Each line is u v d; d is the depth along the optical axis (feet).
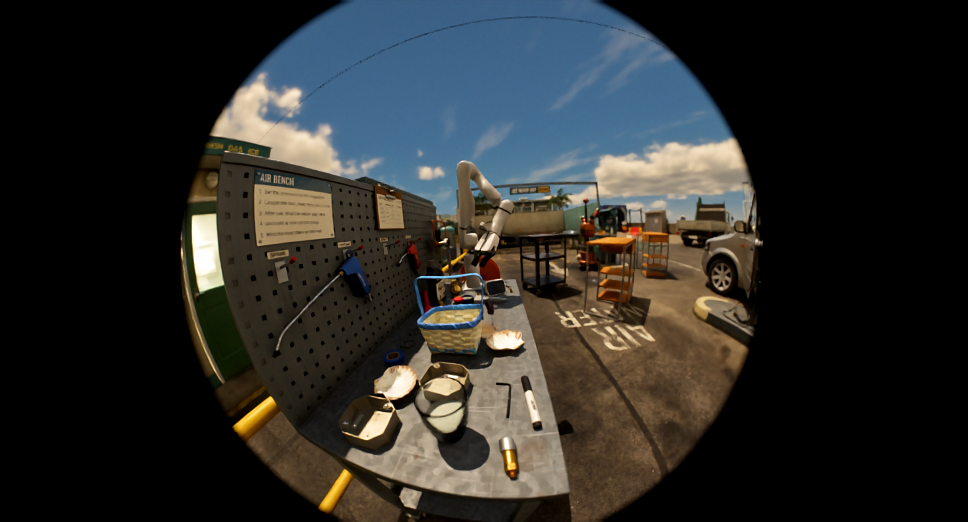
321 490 1.054
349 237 1.544
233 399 1.839
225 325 3.011
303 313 0.997
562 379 4.050
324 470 1.527
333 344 1.221
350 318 1.471
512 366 1.424
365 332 1.644
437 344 1.592
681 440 1.115
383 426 0.855
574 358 4.750
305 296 1.035
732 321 2.529
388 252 2.209
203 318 2.064
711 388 1.599
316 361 1.017
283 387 0.688
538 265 9.810
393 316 2.196
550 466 0.558
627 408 2.564
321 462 1.677
